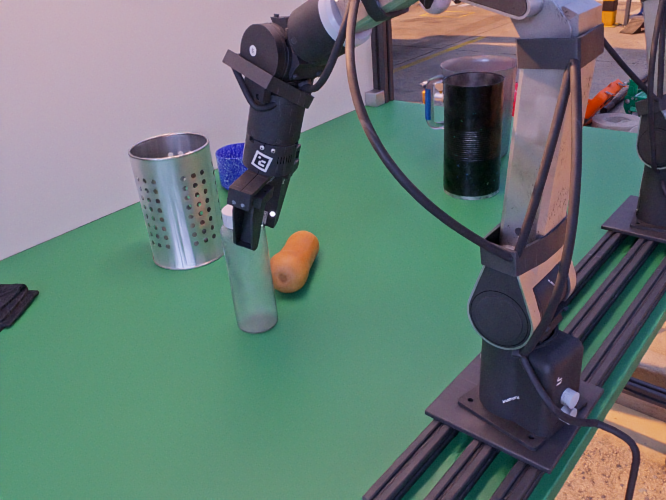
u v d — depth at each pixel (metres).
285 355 0.761
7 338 0.840
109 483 0.607
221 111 1.321
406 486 0.567
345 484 0.584
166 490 0.594
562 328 0.766
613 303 0.803
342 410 0.670
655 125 0.851
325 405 0.679
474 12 8.063
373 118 1.581
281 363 0.748
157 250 0.969
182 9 1.188
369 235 1.021
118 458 0.635
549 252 0.515
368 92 1.666
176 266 0.968
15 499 0.599
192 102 1.259
